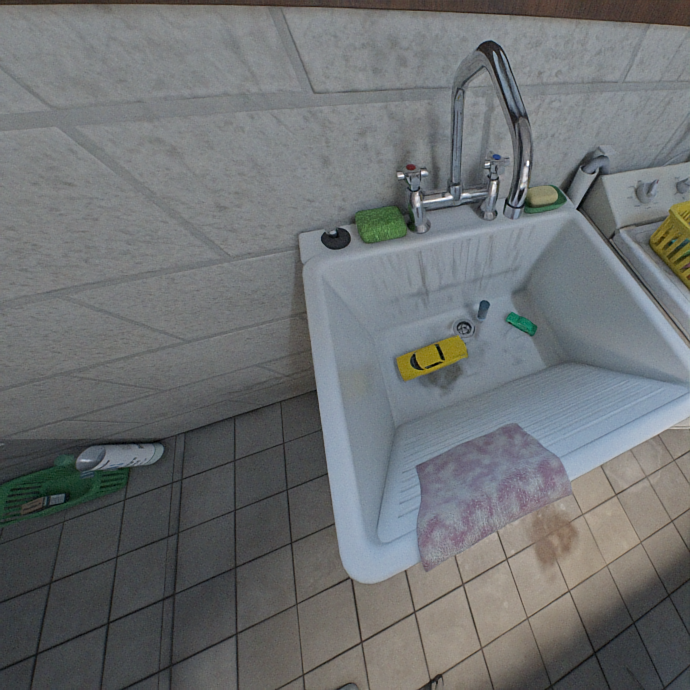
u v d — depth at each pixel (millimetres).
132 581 787
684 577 951
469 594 866
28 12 173
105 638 726
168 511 875
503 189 490
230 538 862
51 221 280
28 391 494
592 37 318
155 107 238
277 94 262
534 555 935
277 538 877
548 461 287
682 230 411
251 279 459
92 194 274
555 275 613
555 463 283
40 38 183
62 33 185
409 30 255
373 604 829
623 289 439
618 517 1019
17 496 797
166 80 225
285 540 877
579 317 575
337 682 743
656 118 470
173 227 335
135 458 842
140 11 190
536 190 470
